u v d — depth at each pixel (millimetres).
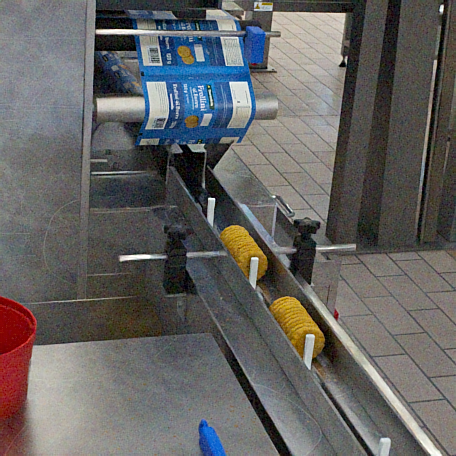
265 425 1317
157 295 1847
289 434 1267
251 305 1517
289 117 5427
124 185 1962
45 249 1850
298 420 1296
